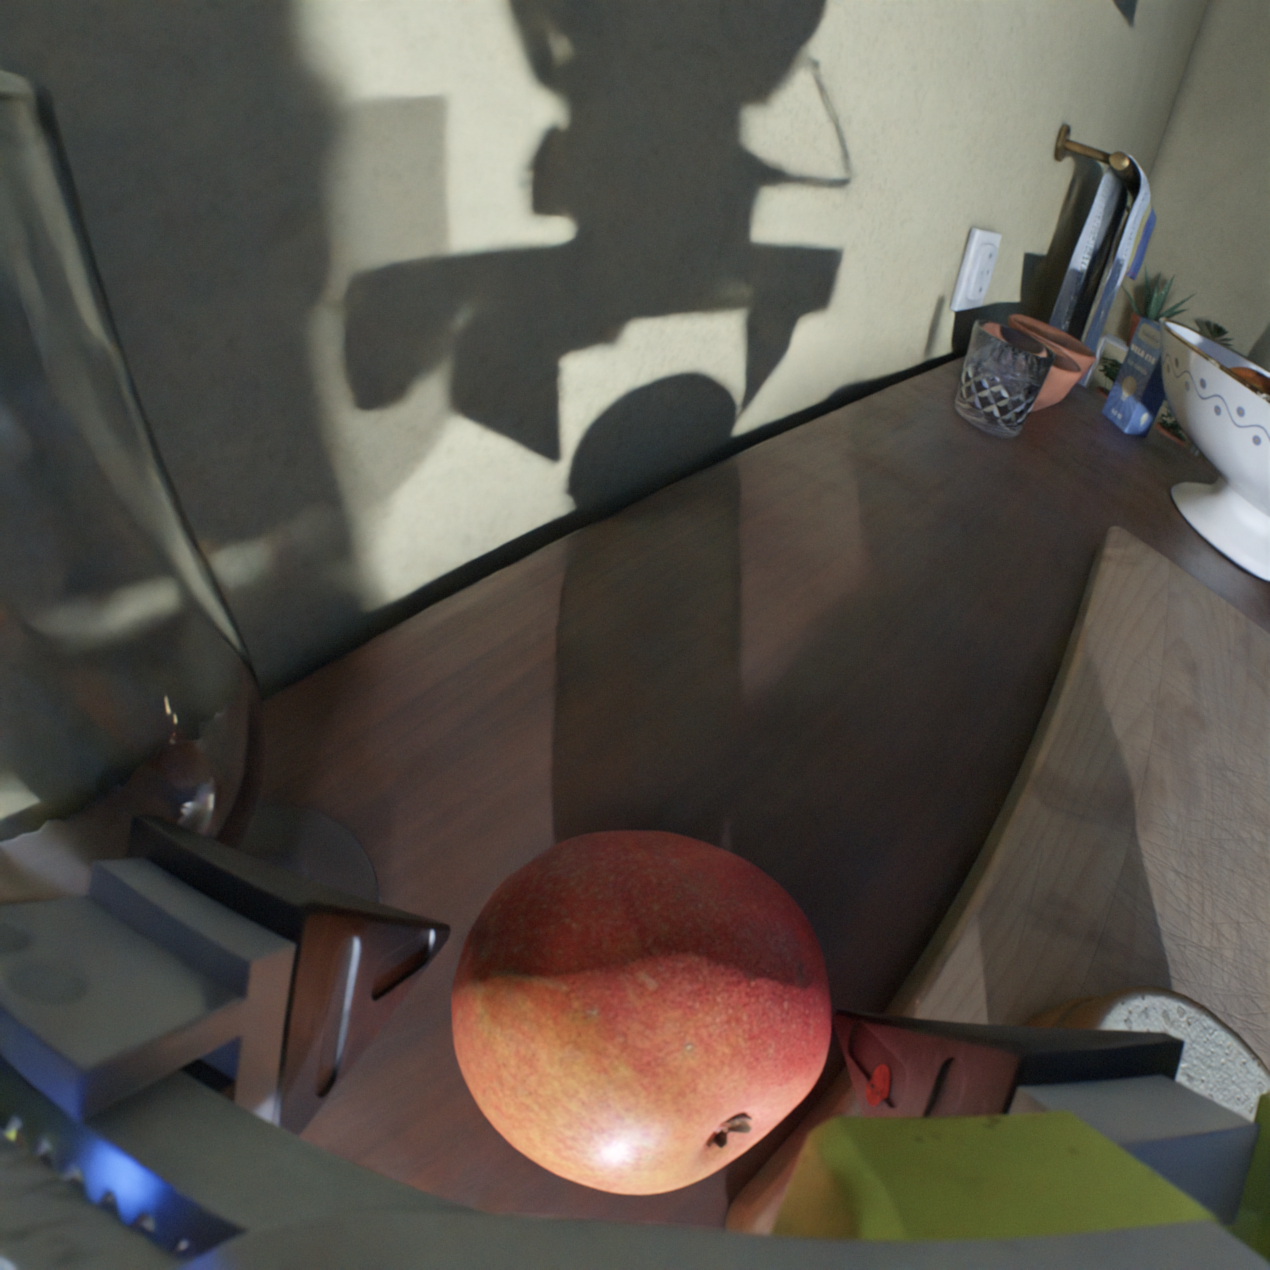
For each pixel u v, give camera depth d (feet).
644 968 0.259
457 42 0.379
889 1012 0.412
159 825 0.170
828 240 0.948
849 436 1.147
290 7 0.272
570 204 0.588
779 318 0.991
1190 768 0.545
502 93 0.444
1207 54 2.471
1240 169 2.790
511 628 0.725
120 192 0.278
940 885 0.522
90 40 0.198
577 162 0.555
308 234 0.418
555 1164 0.220
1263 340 3.344
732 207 0.752
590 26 0.441
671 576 0.810
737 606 0.780
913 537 0.924
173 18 0.225
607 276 0.692
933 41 0.764
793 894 0.517
